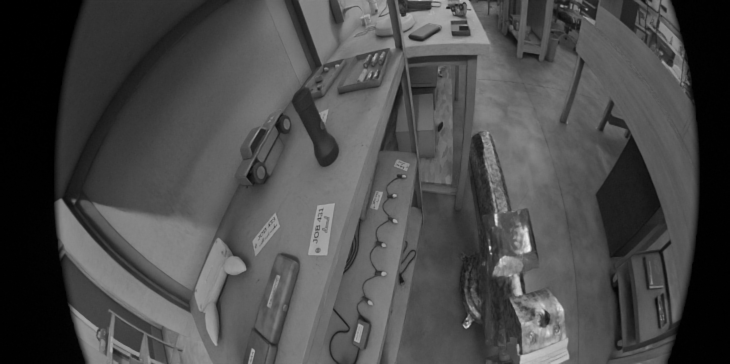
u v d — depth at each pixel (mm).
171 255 231
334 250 244
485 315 665
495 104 1573
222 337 202
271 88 506
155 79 177
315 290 220
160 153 211
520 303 411
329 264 235
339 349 497
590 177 845
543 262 785
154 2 82
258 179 334
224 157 377
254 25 406
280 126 400
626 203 424
